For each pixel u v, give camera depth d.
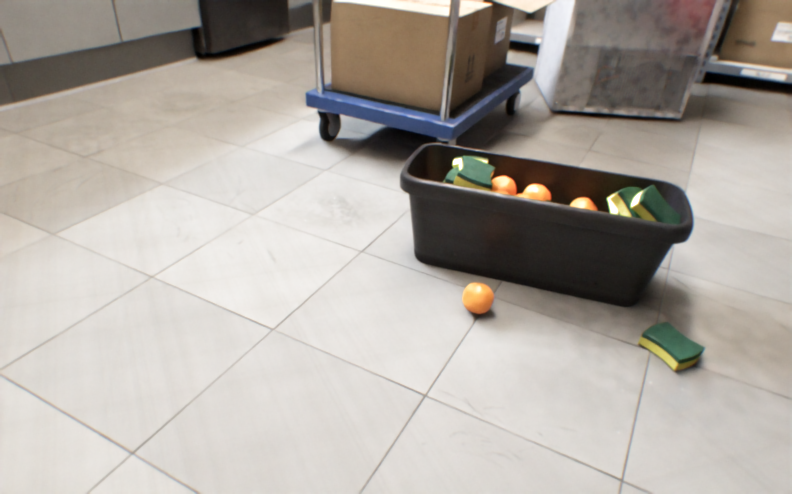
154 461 0.755
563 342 1.002
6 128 1.693
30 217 1.268
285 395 0.865
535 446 0.809
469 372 0.927
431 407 0.860
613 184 1.143
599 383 0.921
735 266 1.248
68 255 1.150
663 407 0.884
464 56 1.485
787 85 2.587
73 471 0.737
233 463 0.759
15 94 1.837
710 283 1.185
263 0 2.559
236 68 2.372
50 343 0.934
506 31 1.882
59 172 1.466
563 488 0.753
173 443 0.781
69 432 0.788
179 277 1.106
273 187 1.455
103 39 1.977
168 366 0.903
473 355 0.962
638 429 0.844
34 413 0.813
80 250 1.168
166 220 1.288
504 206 1.026
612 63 2.109
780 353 1.008
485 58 1.647
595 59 1.942
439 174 1.247
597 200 1.169
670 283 1.178
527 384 0.911
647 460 0.798
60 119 1.779
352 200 1.416
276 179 1.495
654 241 0.991
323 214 1.348
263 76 2.292
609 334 1.027
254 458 0.767
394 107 1.537
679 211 1.049
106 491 0.715
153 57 2.254
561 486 0.755
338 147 1.701
